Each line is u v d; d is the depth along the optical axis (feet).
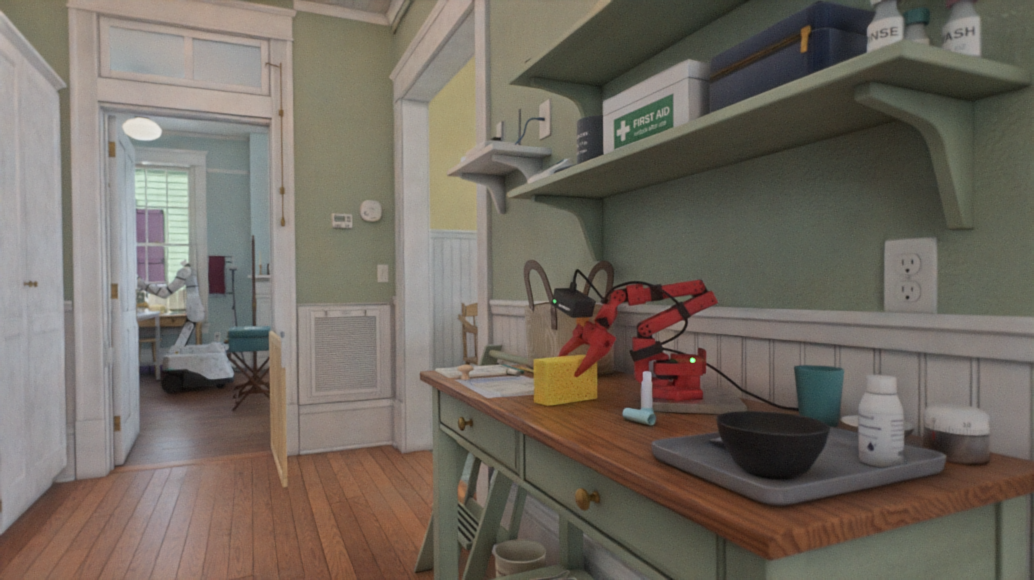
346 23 11.968
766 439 1.911
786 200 3.340
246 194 24.952
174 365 18.677
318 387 11.848
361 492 9.397
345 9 11.830
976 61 2.141
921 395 2.682
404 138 11.567
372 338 12.177
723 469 2.103
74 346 10.202
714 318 3.819
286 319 11.523
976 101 2.464
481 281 7.616
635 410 2.922
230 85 11.138
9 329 7.684
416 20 10.517
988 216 2.429
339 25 11.914
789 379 3.339
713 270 3.873
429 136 12.682
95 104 10.238
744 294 3.633
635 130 3.585
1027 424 2.317
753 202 3.559
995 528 2.169
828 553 1.816
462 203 12.996
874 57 2.070
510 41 6.794
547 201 4.851
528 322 4.922
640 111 3.540
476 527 6.079
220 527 8.051
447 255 12.870
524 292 6.542
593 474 2.552
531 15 6.285
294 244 11.546
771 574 1.694
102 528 8.056
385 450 11.854
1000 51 2.383
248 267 25.012
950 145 2.404
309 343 11.698
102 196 10.392
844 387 3.030
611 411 3.187
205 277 24.306
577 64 4.543
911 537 1.974
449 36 8.758
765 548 1.592
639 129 3.551
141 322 21.897
